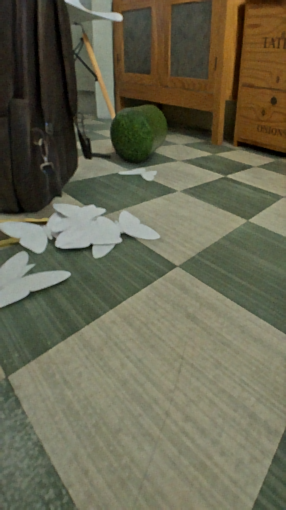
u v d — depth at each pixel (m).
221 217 0.577
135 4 1.488
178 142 1.313
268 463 0.190
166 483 0.172
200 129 1.876
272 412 0.225
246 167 1.022
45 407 0.201
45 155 0.494
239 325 0.310
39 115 0.465
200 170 0.897
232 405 0.226
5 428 0.182
